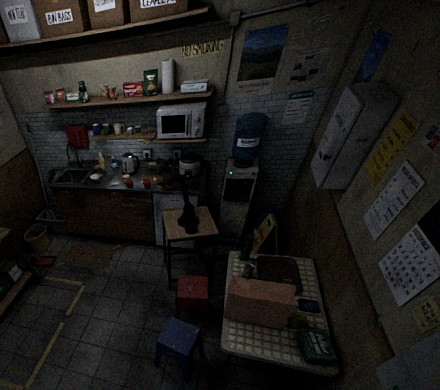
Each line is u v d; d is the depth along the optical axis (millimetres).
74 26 2122
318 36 1973
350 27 1908
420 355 785
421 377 773
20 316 2834
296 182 2679
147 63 2374
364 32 1839
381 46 1574
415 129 1148
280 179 2751
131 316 2632
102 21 2067
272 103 2310
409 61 1294
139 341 2423
